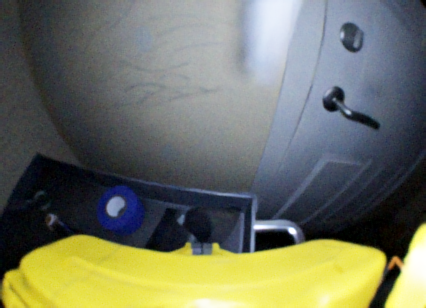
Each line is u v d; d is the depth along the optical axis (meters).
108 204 0.232
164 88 0.278
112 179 0.262
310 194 0.476
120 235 0.226
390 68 0.105
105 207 0.225
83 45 0.197
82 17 0.143
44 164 0.351
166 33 0.194
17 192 0.209
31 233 0.165
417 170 0.215
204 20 0.173
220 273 0.060
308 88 0.212
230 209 0.204
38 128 0.332
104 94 0.299
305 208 0.562
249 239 0.180
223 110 0.298
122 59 0.232
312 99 0.237
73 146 0.505
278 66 0.210
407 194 0.358
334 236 0.799
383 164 0.292
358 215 0.595
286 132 0.292
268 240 0.880
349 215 0.603
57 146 0.451
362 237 0.696
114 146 0.446
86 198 0.277
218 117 0.312
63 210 0.245
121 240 0.221
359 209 0.536
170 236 0.159
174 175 0.505
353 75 0.168
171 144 0.396
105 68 0.247
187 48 0.213
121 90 0.289
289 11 0.132
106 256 0.060
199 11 0.161
